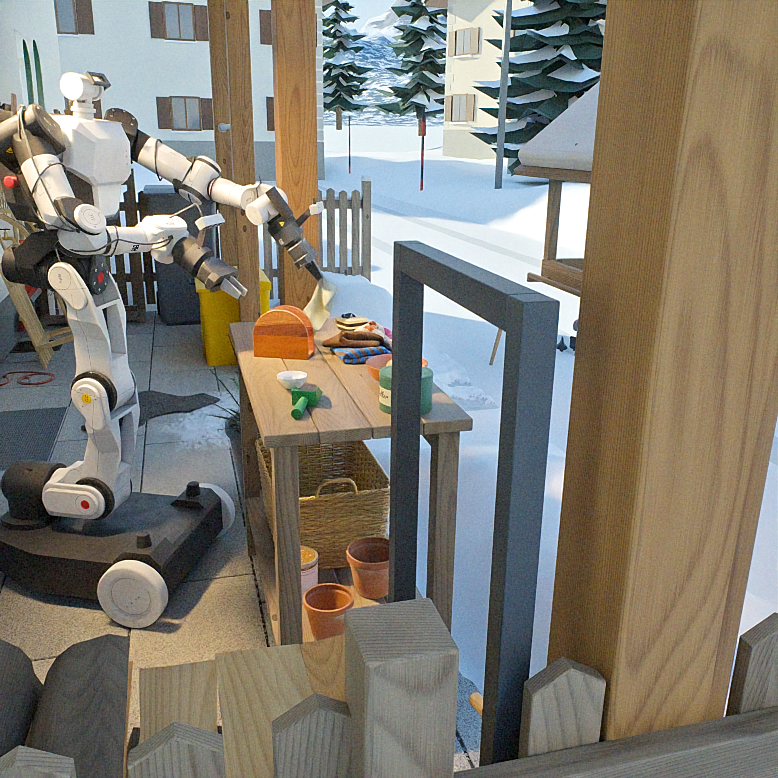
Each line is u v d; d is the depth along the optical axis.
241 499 3.038
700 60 0.498
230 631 2.227
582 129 1.177
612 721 0.660
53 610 2.315
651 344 0.561
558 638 0.743
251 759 0.809
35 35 6.977
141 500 2.642
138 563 2.201
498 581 0.641
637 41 0.552
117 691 0.811
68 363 4.807
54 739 0.748
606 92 0.596
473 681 2.034
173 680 0.925
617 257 0.597
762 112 0.520
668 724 0.678
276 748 0.579
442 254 0.780
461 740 1.839
